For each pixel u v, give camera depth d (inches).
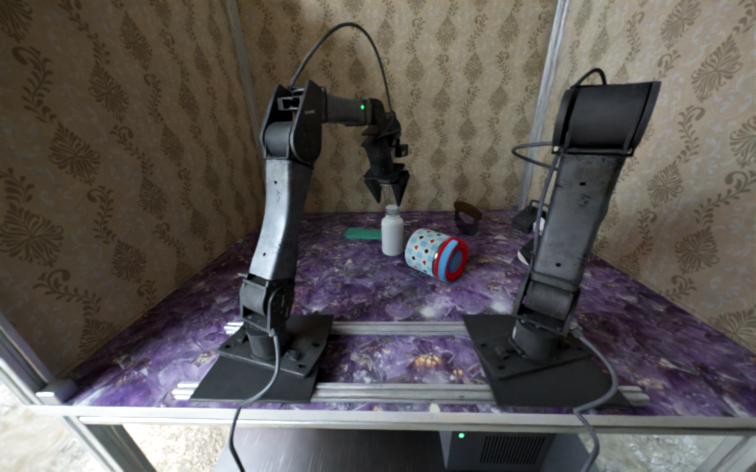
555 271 14.37
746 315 18.34
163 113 26.26
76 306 18.72
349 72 40.65
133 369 18.30
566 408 14.93
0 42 15.21
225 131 36.32
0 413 49.39
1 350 14.33
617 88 10.17
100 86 20.50
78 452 42.60
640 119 9.95
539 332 15.75
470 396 14.99
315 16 37.84
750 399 15.08
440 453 33.06
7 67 15.48
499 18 37.21
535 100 41.39
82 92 19.28
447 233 39.17
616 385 13.15
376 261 31.77
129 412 16.00
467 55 39.19
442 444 33.31
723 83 19.41
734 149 18.85
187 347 20.02
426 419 15.27
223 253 35.15
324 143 45.28
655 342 19.09
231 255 34.51
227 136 36.76
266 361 16.84
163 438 43.78
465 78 40.46
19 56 15.99
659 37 23.90
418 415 15.13
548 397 14.54
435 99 41.82
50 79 17.45
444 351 18.92
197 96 31.03
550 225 13.87
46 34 17.28
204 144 32.10
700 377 16.44
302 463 32.52
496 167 45.99
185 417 16.02
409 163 46.22
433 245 25.80
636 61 26.12
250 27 38.66
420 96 41.71
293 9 37.58
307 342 18.30
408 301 24.40
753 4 17.77
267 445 34.49
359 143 45.07
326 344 18.18
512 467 30.75
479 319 20.45
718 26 19.66
